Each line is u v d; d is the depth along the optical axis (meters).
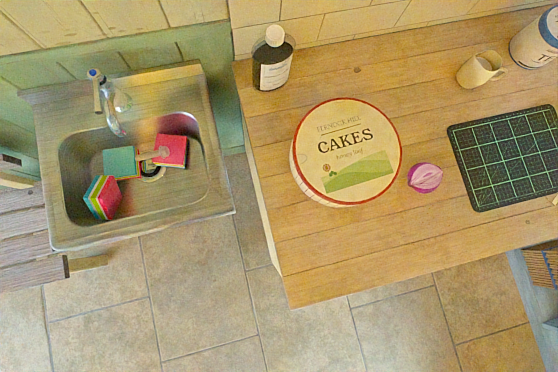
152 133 0.847
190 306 1.500
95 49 0.636
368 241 0.733
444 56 0.832
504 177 0.783
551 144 0.809
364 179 0.669
